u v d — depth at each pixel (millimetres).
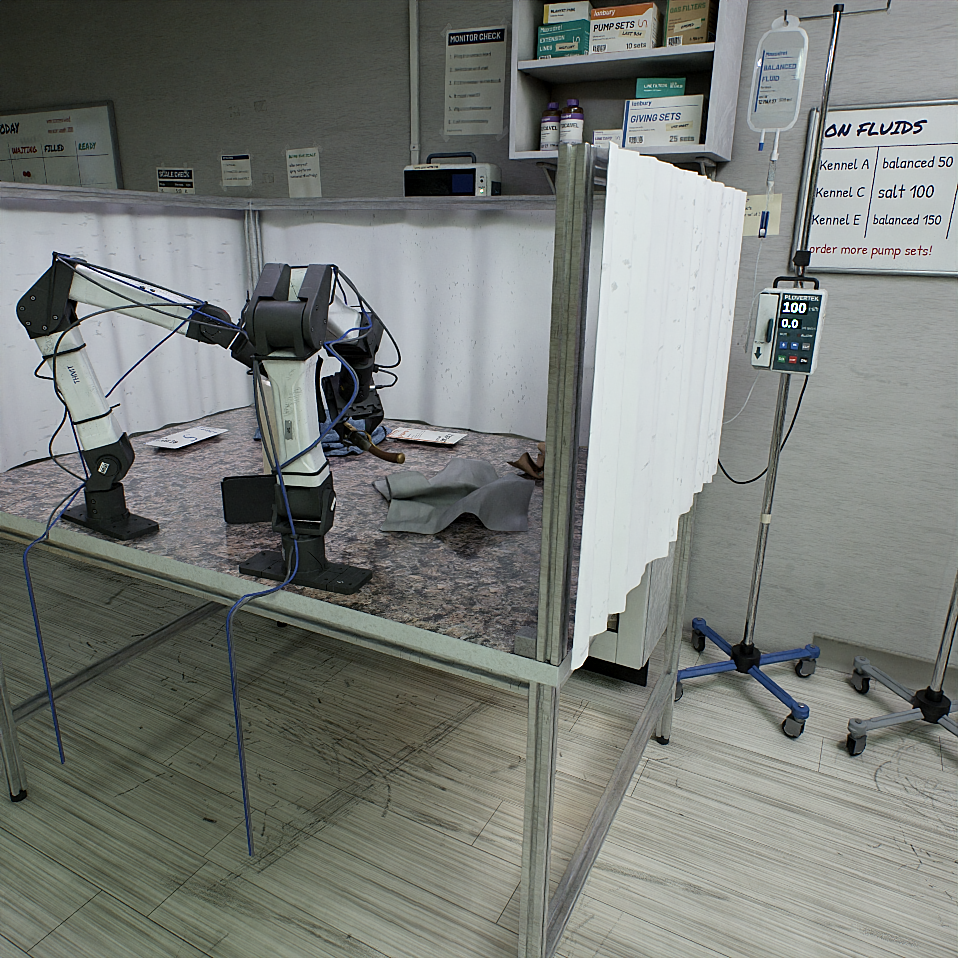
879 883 1502
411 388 2040
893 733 1959
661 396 1094
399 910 1426
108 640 2346
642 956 1342
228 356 2123
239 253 2106
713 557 2347
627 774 1483
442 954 1340
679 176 989
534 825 1004
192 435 1808
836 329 2012
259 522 1326
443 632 969
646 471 1047
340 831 1612
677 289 1057
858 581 2159
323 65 2534
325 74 2540
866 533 2114
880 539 2101
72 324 1118
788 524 2210
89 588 2684
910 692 1964
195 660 2244
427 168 2247
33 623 2441
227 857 1541
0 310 1544
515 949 1352
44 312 1149
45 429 1671
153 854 1545
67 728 1931
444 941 1365
